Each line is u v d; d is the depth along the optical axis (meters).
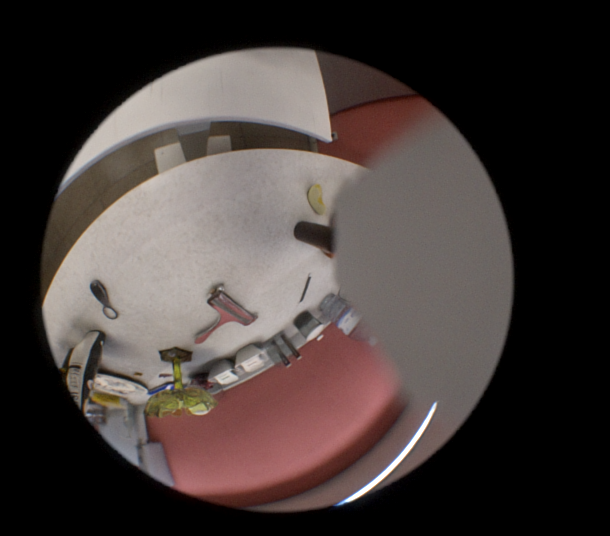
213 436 0.183
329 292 0.469
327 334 0.479
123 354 0.116
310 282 0.347
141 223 0.085
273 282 0.265
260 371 0.401
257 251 0.205
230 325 0.262
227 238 0.166
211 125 0.351
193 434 0.171
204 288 0.184
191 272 0.159
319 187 0.166
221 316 0.216
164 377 0.209
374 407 0.196
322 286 0.404
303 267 0.294
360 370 0.322
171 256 0.130
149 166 0.317
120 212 0.060
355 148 0.502
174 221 0.112
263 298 0.275
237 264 0.197
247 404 0.302
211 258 0.167
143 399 0.196
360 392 0.259
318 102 0.059
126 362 0.124
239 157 0.108
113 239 0.066
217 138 0.438
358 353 0.376
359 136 0.399
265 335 0.372
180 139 0.145
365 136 0.368
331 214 0.251
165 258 0.126
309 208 0.212
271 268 0.242
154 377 0.195
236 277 0.209
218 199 0.129
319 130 0.099
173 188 0.090
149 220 0.091
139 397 0.179
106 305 0.078
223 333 0.263
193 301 0.183
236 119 0.060
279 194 0.168
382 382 0.253
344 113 0.305
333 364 0.374
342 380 0.316
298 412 0.261
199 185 0.106
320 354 0.419
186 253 0.142
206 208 0.127
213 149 0.482
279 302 0.315
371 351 0.362
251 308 0.270
